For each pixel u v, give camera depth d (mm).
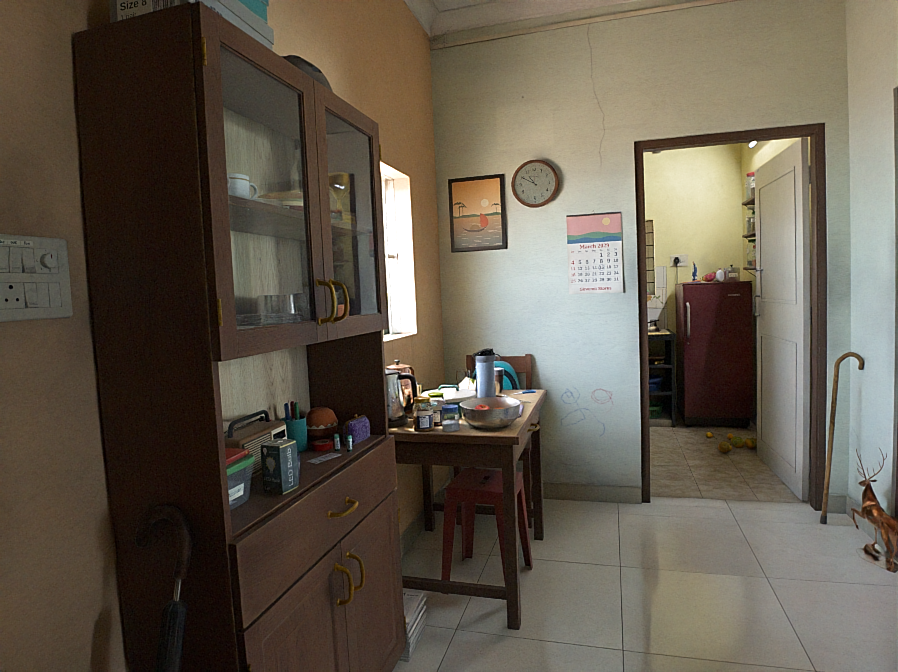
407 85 2881
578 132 3074
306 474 1401
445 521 2274
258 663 1065
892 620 1913
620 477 3153
